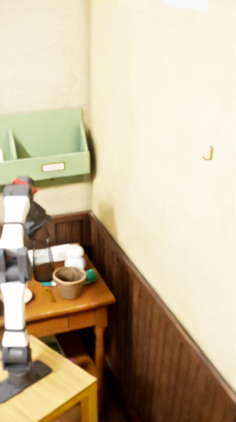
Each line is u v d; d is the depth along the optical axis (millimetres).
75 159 1841
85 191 2041
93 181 1992
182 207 1302
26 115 1774
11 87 1713
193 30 1074
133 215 1647
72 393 1392
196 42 1074
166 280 1490
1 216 1963
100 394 2084
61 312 1720
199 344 1354
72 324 1809
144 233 1586
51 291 1810
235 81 970
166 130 1303
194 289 1324
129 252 1751
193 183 1221
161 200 1417
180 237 1347
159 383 1683
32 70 1708
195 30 1066
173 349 1507
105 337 2231
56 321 1771
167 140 1309
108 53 1580
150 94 1350
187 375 1441
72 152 1916
